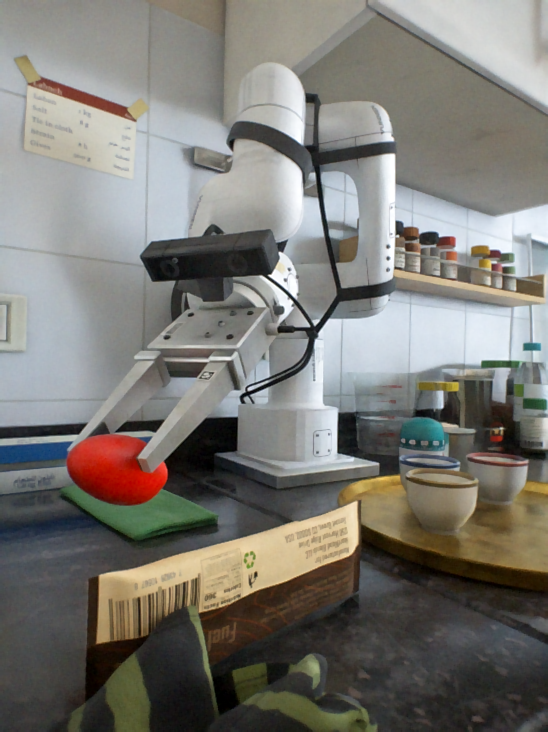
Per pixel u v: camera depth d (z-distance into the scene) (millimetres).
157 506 492
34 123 656
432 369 1130
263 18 717
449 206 1159
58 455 581
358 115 589
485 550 399
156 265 444
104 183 710
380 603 312
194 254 422
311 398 686
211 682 194
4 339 632
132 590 206
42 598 309
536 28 706
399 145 873
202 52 795
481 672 242
